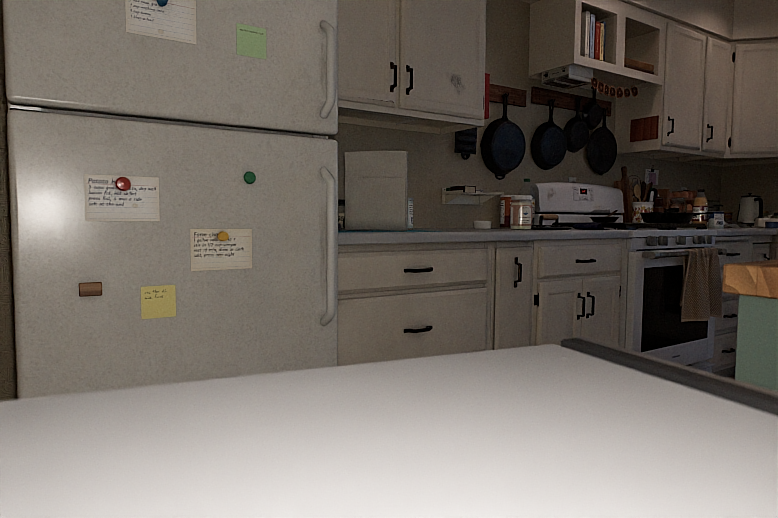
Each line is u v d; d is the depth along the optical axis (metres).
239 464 0.275
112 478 0.259
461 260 1.976
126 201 1.220
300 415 0.344
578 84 2.918
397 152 1.900
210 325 1.339
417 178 2.611
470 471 0.269
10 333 1.761
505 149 2.825
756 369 0.747
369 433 0.316
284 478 0.261
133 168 1.224
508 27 2.876
